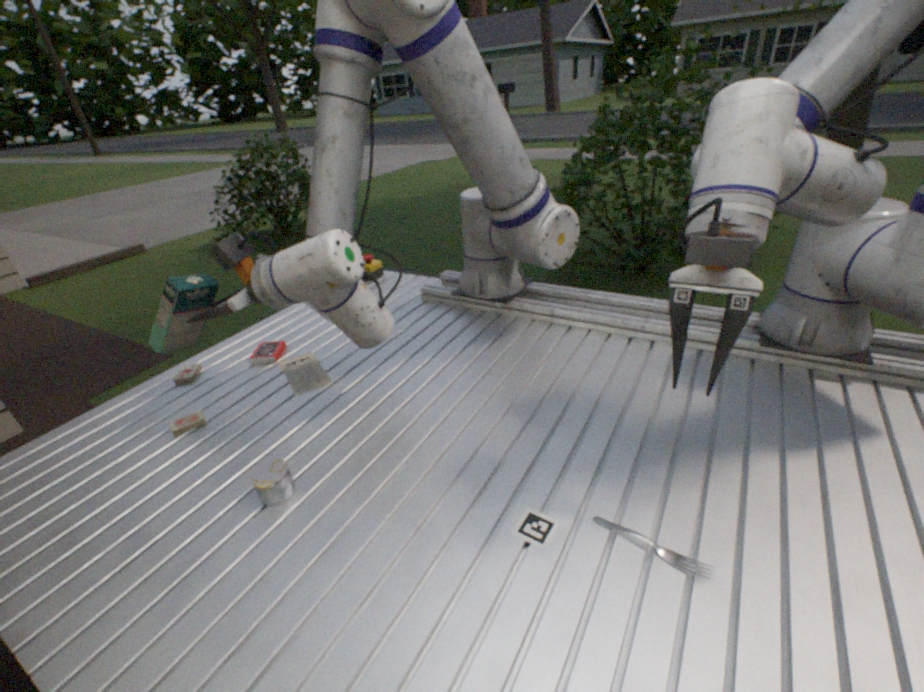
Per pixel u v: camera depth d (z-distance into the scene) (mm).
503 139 911
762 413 856
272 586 635
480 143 900
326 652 560
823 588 569
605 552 650
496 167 943
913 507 664
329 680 527
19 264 4987
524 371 1047
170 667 555
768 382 935
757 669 500
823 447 770
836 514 658
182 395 1091
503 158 933
